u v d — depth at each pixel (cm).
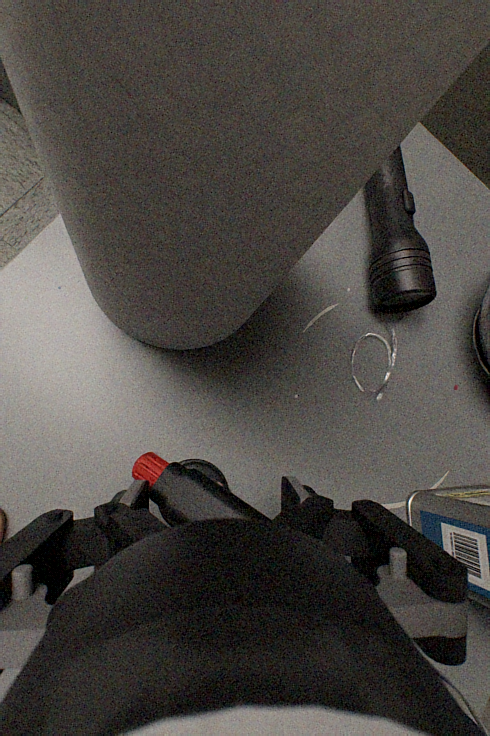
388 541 12.4
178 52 6.0
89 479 23.0
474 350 32.6
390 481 28.6
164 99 6.8
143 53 6.1
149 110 7.2
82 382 23.7
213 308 17.6
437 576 10.1
